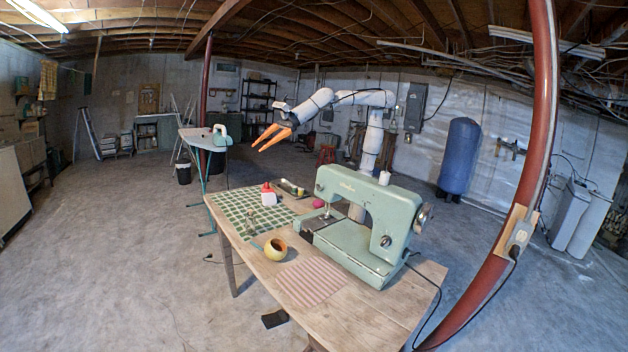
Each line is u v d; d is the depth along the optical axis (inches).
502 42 63.12
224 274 51.27
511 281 45.62
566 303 22.56
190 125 171.31
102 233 46.31
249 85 200.40
